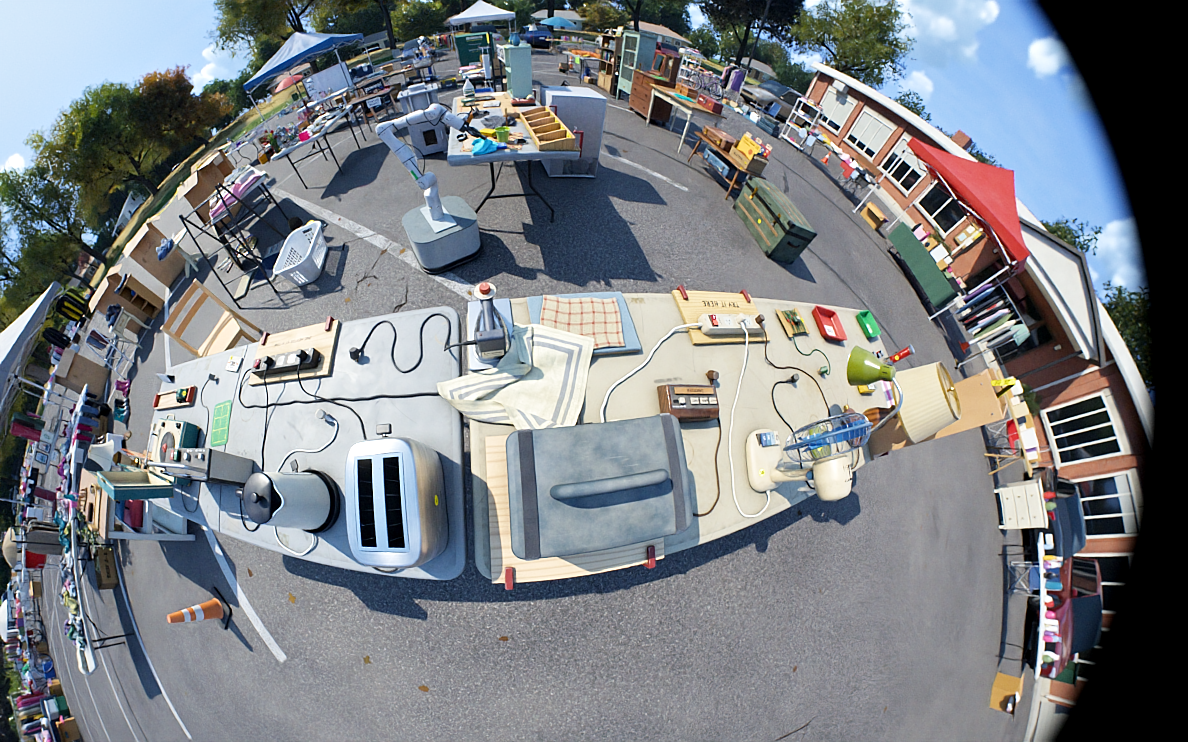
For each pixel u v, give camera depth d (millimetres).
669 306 755
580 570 526
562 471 418
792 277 1538
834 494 254
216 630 1049
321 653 1028
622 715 716
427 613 1118
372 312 1829
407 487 477
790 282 1522
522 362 742
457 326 814
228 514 675
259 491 468
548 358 720
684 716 609
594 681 853
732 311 703
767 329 675
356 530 500
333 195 2677
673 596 969
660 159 2344
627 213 1948
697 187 2090
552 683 886
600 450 421
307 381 816
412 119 1064
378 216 2290
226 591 1184
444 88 4559
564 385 705
